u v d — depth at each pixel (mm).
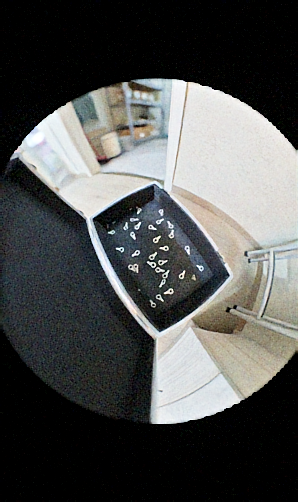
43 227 101
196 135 141
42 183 62
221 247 473
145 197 401
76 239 242
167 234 404
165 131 1137
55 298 80
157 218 422
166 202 371
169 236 400
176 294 350
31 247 61
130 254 386
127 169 649
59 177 874
